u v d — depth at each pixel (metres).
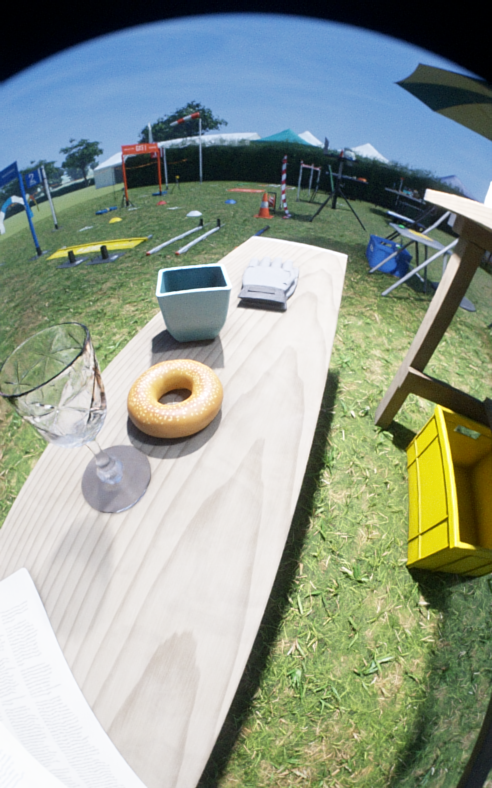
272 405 0.313
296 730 0.464
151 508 0.250
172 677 0.181
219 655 0.193
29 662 0.167
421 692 0.492
